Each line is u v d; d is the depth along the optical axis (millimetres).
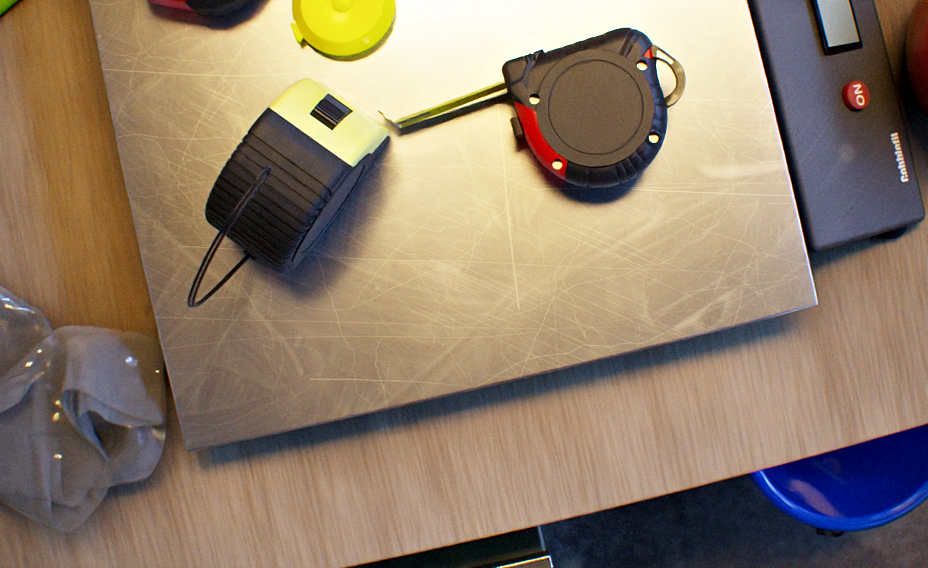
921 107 565
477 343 554
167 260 556
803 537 1484
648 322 554
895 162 581
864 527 1218
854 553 1482
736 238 555
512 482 596
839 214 567
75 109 604
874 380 597
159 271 556
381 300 555
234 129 558
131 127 559
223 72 559
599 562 1484
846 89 572
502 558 721
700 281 555
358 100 558
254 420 553
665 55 558
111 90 559
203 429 553
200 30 560
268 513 596
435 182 557
